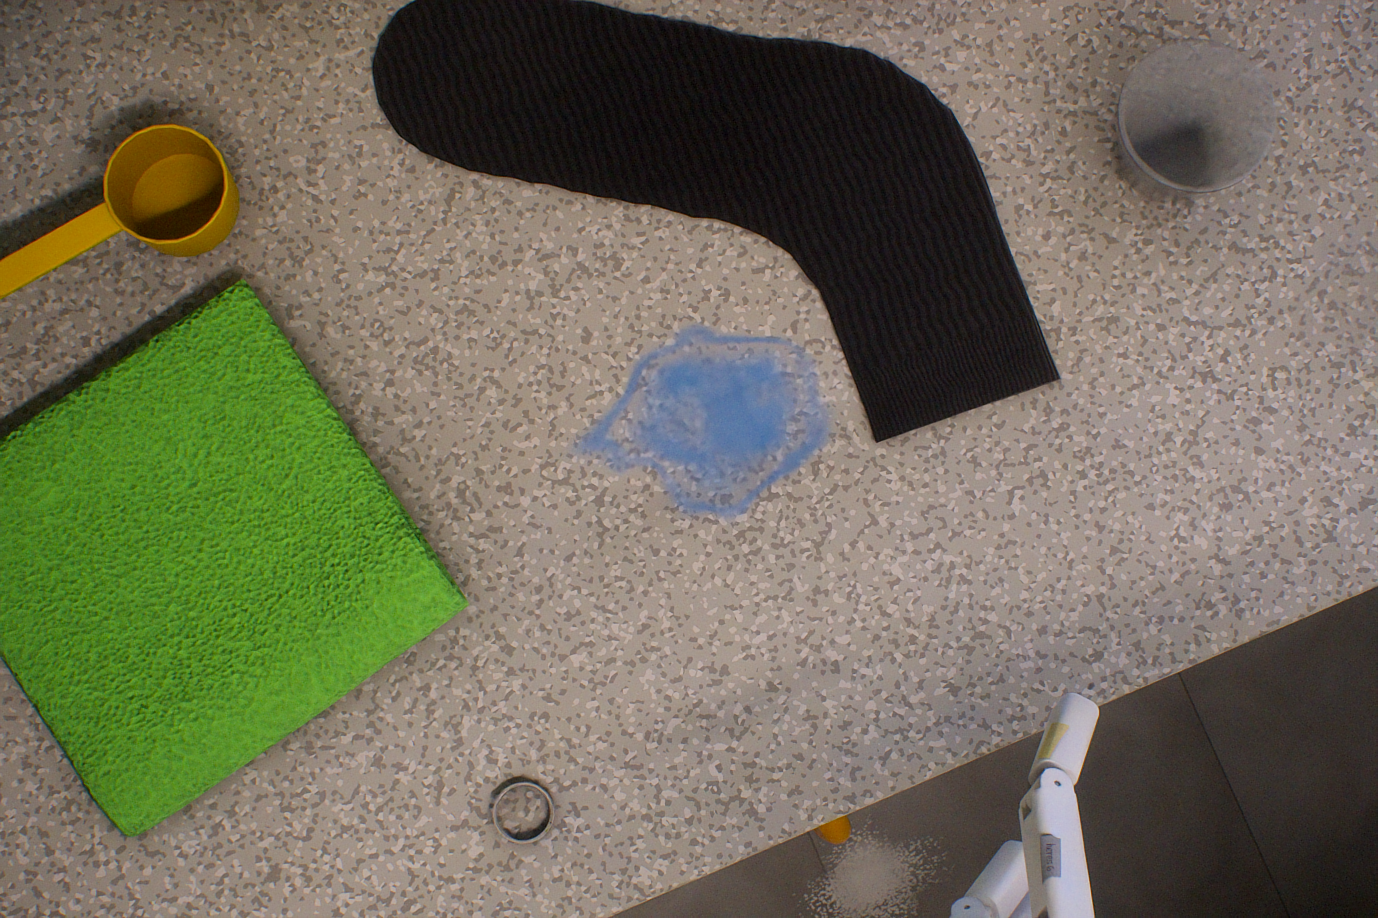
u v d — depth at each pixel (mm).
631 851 837
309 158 869
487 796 839
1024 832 597
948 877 1747
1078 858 583
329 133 871
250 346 842
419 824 837
